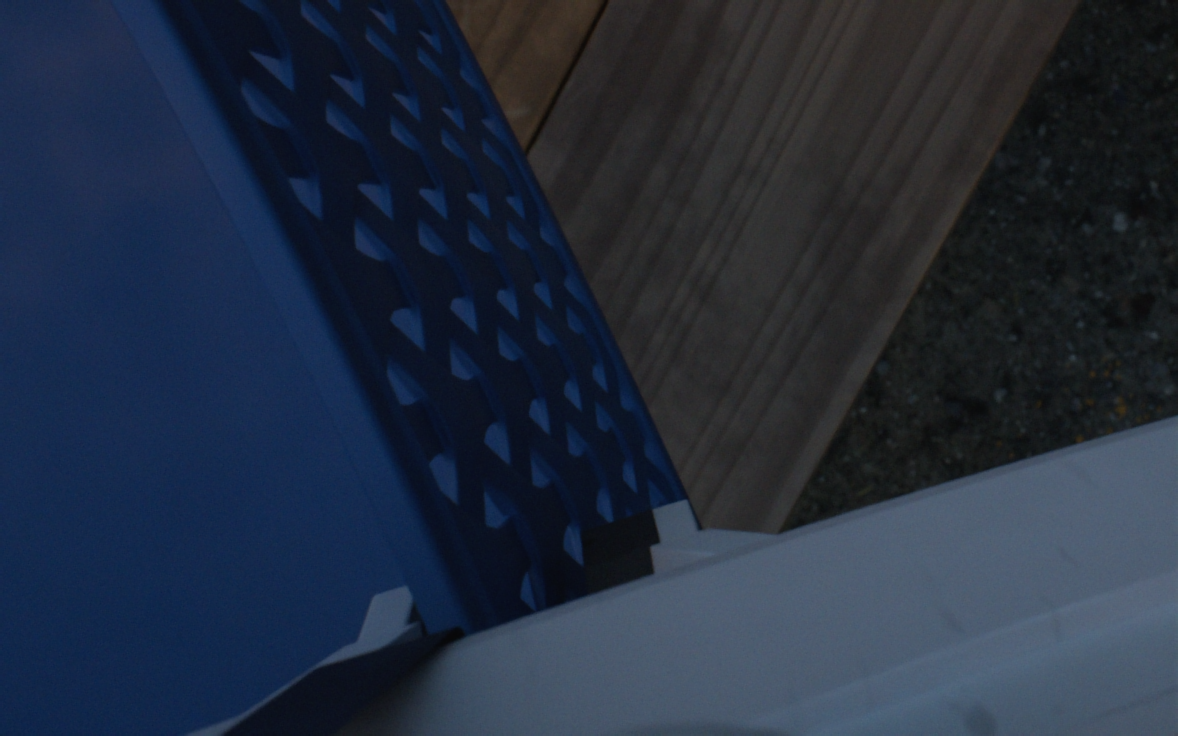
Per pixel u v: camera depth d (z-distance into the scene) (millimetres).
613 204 512
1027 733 96
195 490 245
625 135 509
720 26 501
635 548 163
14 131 247
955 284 1275
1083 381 1269
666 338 514
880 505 139
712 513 519
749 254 508
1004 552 121
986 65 490
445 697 113
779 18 498
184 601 245
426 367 162
